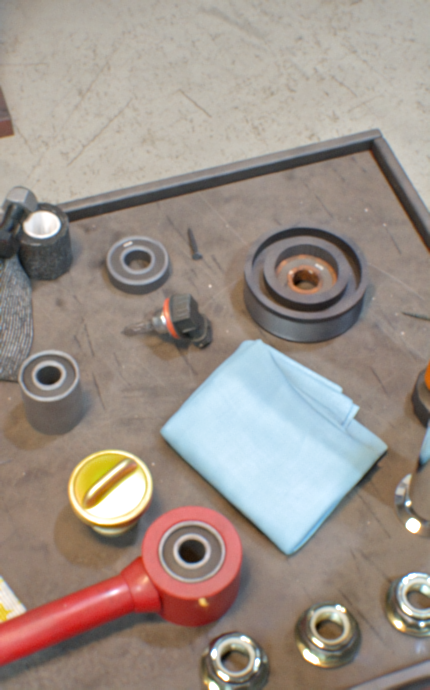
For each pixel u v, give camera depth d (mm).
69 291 841
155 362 806
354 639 676
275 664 680
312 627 675
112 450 718
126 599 669
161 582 662
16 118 2370
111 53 2496
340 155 930
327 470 734
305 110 2404
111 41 2519
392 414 785
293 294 807
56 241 817
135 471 707
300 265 838
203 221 885
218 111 2396
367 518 738
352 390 796
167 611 681
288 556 721
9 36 2521
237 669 678
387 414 785
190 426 746
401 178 900
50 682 670
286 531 712
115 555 719
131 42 2519
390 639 691
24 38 2518
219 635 684
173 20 2566
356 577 714
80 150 2320
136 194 885
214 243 872
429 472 684
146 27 2550
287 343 818
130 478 704
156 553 673
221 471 731
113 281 840
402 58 2508
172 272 854
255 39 2534
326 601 684
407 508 736
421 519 727
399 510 738
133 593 669
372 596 707
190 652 683
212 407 751
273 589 708
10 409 780
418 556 723
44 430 765
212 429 743
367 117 2396
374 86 2453
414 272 860
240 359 767
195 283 849
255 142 2345
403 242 877
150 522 733
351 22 2576
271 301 816
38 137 2339
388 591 705
